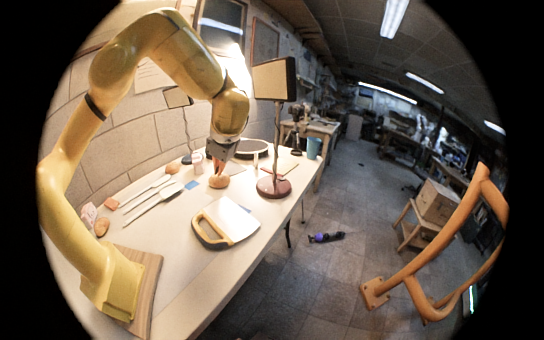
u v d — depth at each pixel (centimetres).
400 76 198.2
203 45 12.8
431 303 36.2
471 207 15.6
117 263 11.6
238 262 25.2
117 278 10.0
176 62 11.9
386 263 87.5
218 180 43.4
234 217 34.1
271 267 92.9
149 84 35.6
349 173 217.3
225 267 24.0
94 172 25.6
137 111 36.8
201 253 25.6
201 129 72.3
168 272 20.3
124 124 33.6
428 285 54.0
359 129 380.4
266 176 49.0
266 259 98.3
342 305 66.1
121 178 39.0
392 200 160.8
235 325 56.0
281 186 44.3
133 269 15.8
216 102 22.7
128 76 7.4
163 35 7.3
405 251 92.9
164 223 30.4
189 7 22.6
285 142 110.6
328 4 61.7
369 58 188.8
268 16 64.4
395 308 52.1
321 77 225.9
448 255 67.2
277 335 52.4
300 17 72.4
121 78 6.6
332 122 172.8
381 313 53.2
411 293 36.7
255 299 72.4
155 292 15.9
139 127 40.7
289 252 104.0
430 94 164.6
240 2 38.6
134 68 7.5
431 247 34.6
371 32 90.3
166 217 32.2
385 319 47.9
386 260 89.9
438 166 128.1
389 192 177.1
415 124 338.1
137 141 42.1
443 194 59.1
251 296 73.9
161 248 24.4
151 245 24.2
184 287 18.8
